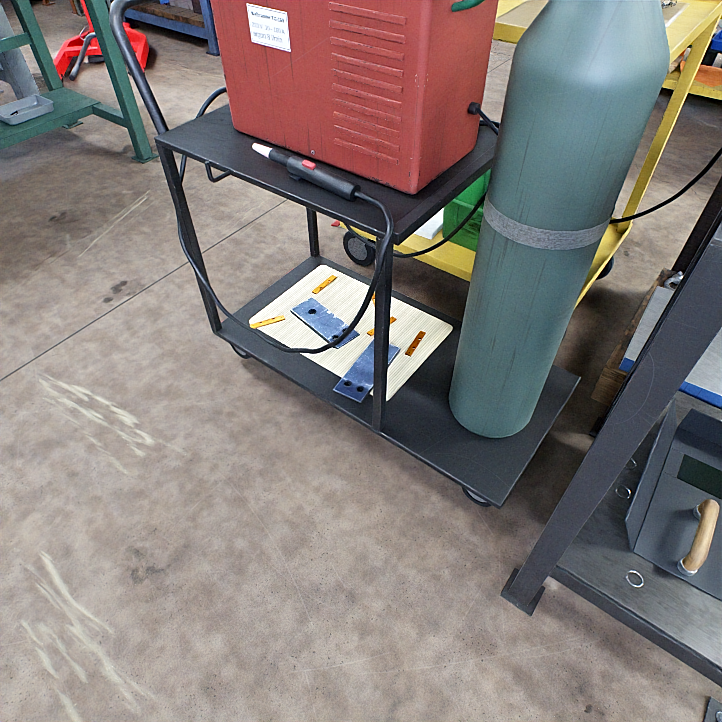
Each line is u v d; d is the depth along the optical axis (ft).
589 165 2.093
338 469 3.866
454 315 4.982
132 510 3.660
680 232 5.871
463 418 3.530
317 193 2.665
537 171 2.170
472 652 3.039
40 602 3.250
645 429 1.817
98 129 7.812
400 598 3.246
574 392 4.335
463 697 2.889
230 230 5.982
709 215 4.468
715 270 1.364
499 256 2.555
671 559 2.728
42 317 5.019
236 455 3.955
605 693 2.895
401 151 2.486
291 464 3.898
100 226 6.063
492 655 3.027
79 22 11.470
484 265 2.688
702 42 3.757
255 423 4.154
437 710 2.849
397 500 3.693
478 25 2.367
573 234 2.327
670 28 3.290
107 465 3.907
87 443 4.041
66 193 6.571
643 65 1.858
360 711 2.850
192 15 9.932
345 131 2.604
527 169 2.196
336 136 2.677
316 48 2.432
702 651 2.446
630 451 1.920
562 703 2.866
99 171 6.945
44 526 3.587
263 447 4.001
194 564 3.401
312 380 3.914
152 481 3.813
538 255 2.431
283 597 3.256
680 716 2.821
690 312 1.472
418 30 2.087
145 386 4.423
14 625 3.161
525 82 2.022
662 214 6.120
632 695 2.888
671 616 2.550
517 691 2.906
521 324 2.752
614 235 4.935
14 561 3.425
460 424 3.630
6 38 6.820
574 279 2.565
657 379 1.667
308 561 3.407
